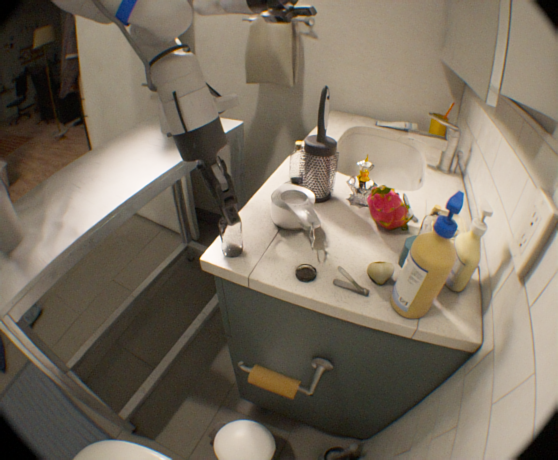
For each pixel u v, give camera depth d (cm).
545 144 31.2
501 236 45.0
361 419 74.5
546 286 25.6
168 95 37.1
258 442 73.6
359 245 58.1
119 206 66.8
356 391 63.6
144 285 137.4
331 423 84.9
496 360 32.1
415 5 83.9
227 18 115.6
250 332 64.1
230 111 144.9
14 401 81.7
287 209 57.7
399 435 57.3
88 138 226.3
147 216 196.6
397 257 55.6
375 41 99.9
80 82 193.2
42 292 49.5
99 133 174.2
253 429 77.6
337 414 77.5
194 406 104.9
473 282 49.8
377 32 97.3
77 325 128.1
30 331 75.5
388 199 55.9
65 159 278.4
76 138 325.2
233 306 60.3
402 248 54.2
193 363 121.4
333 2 96.2
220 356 125.3
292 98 128.9
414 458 41.2
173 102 37.6
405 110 111.5
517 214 39.7
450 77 95.0
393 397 59.7
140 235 185.9
